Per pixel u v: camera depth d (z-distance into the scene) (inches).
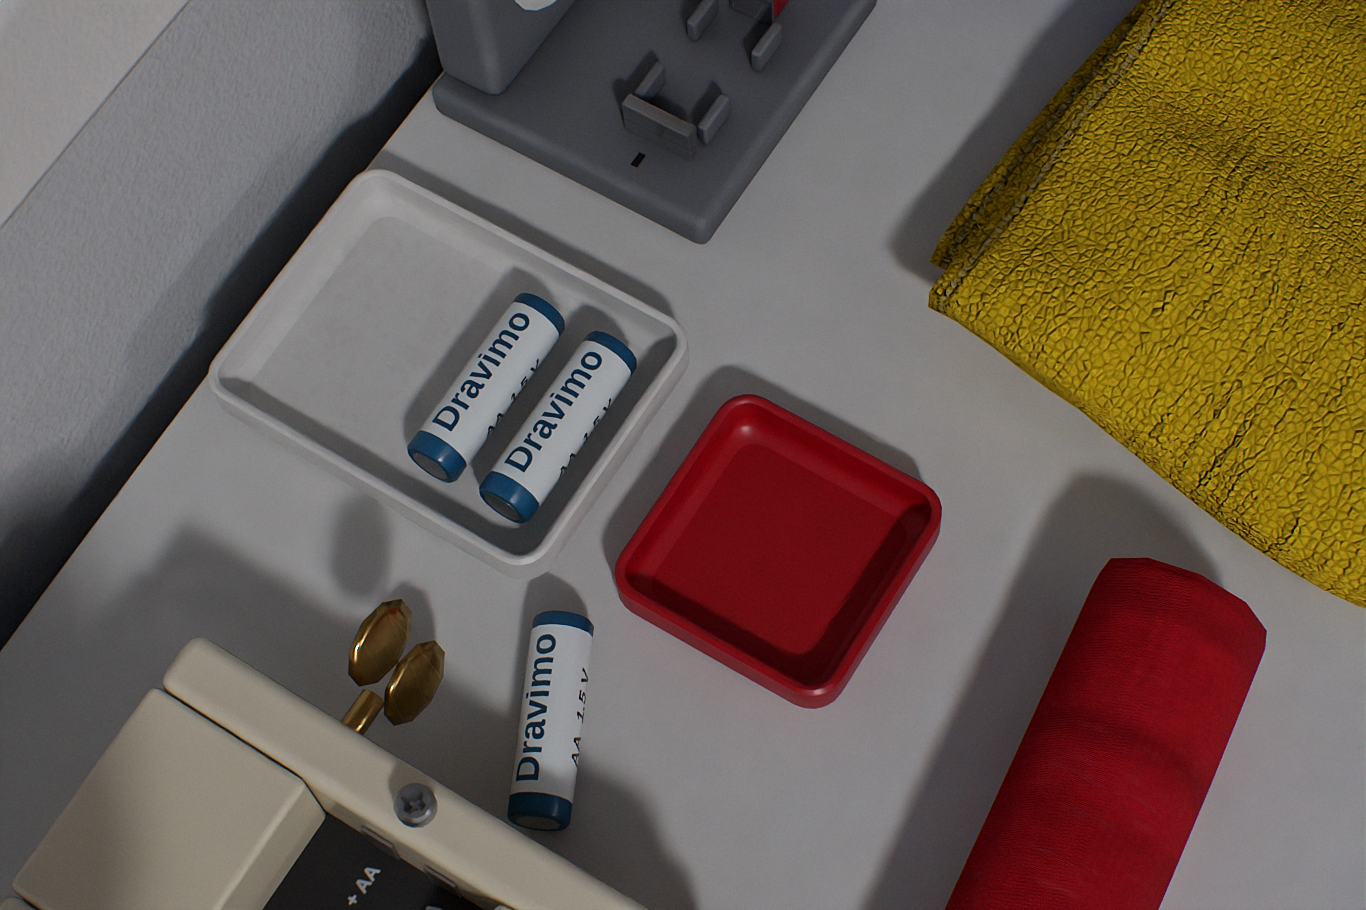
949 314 22.02
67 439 23.07
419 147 24.19
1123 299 21.54
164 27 6.50
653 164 23.39
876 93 24.17
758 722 21.39
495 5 22.53
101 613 22.17
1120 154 22.29
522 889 18.99
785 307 23.17
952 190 23.64
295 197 24.93
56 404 22.55
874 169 23.79
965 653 21.56
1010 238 22.11
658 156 23.43
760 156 23.55
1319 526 21.25
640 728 21.42
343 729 19.68
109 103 20.82
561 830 21.05
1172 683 19.76
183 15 21.19
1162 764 19.53
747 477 22.34
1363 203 22.16
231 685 19.86
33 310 21.36
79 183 21.02
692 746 21.33
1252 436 21.40
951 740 21.22
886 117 24.04
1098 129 22.44
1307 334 21.51
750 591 21.85
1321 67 22.73
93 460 23.75
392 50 25.24
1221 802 20.82
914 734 21.26
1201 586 20.10
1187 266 21.64
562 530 21.74
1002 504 22.17
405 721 21.07
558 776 20.72
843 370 22.85
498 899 19.07
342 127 25.10
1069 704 19.88
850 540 22.01
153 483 22.73
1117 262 21.75
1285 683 21.26
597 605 21.95
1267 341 21.46
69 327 22.09
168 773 19.56
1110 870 19.16
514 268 23.38
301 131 24.32
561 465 22.01
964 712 21.32
